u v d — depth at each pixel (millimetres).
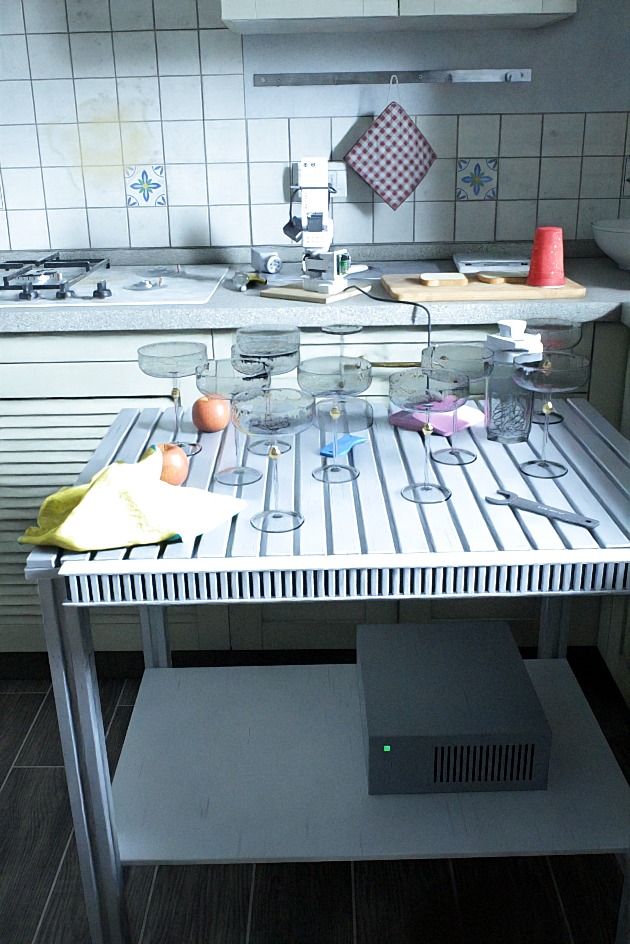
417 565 1034
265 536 1135
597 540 1093
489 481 1261
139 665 2114
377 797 1408
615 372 1782
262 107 2154
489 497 1197
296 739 1546
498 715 1414
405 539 1091
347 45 2104
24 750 1894
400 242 2259
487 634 1638
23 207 2235
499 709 1428
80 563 1054
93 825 1228
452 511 1186
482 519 1141
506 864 1576
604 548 1068
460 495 1216
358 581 1045
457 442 1417
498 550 1085
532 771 1399
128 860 1296
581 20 2078
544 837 1321
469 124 2154
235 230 2249
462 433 1458
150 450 1243
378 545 1077
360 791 1421
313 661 2105
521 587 1047
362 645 1612
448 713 1421
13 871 1582
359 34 2095
